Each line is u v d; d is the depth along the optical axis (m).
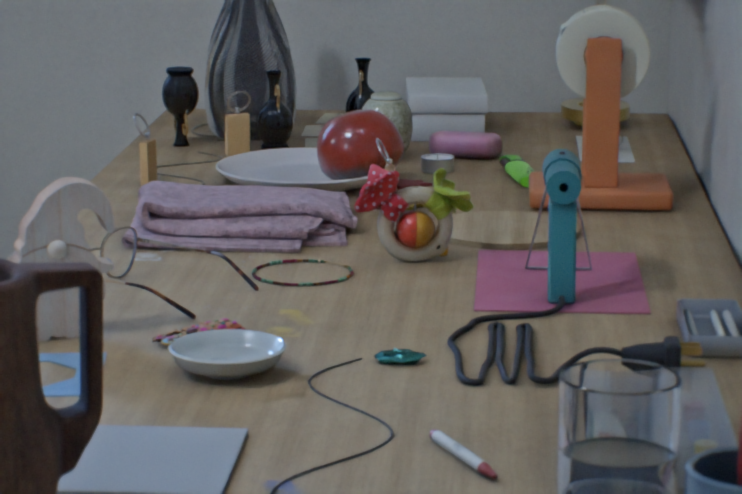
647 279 1.781
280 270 1.813
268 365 1.474
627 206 2.056
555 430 1.366
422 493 1.244
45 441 1.094
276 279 1.780
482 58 2.778
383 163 2.133
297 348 1.563
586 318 1.651
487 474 1.267
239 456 1.312
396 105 2.325
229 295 1.725
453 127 2.463
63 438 1.129
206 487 1.243
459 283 1.766
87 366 1.132
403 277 1.788
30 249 1.563
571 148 2.418
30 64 2.826
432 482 1.264
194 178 2.226
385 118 2.149
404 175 2.252
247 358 1.511
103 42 2.811
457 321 1.642
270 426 1.374
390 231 1.830
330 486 1.257
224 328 1.594
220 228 1.907
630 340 1.586
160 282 1.770
